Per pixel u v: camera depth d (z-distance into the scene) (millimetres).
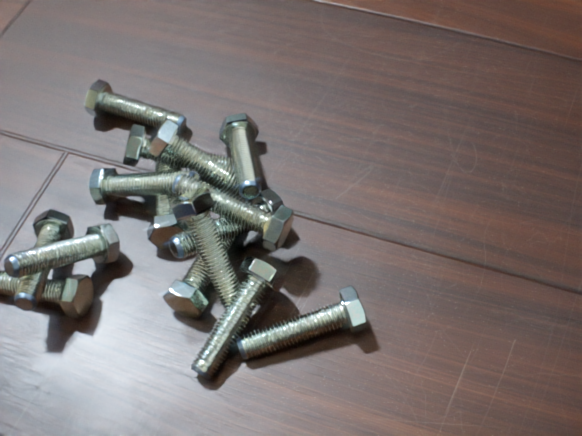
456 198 403
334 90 452
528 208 397
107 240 378
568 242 384
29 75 475
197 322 371
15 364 362
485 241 387
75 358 363
